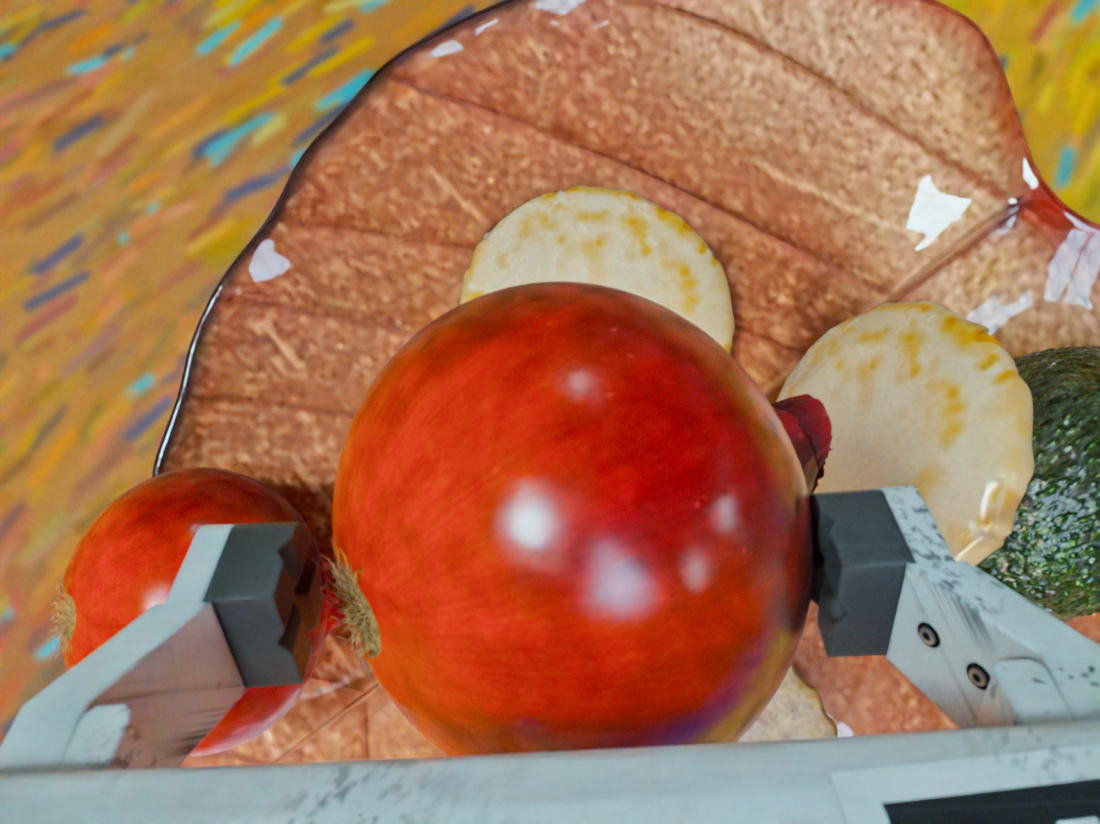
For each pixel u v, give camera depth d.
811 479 0.157
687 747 0.088
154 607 0.118
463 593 0.110
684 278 0.289
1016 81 0.314
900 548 0.119
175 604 0.119
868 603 0.121
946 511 0.220
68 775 0.089
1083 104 0.311
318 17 0.334
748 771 0.084
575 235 0.293
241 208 0.326
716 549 0.108
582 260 0.292
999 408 0.218
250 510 0.242
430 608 0.113
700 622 0.108
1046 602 0.230
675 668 0.108
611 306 0.124
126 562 0.227
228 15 0.337
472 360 0.119
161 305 0.322
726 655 0.111
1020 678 0.099
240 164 0.328
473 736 0.118
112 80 0.336
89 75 0.337
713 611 0.108
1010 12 0.317
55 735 0.101
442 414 0.116
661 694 0.109
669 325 0.125
